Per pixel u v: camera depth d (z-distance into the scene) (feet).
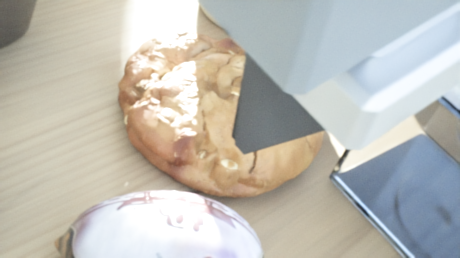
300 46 0.215
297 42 0.214
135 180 0.940
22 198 0.869
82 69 1.070
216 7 0.246
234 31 0.244
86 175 0.923
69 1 1.184
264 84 0.348
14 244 0.819
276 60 0.229
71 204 0.882
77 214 0.874
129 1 1.232
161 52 1.073
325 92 0.283
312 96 0.293
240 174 0.932
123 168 0.949
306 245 0.940
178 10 1.253
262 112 0.368
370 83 0.270
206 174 0.937
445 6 0.264
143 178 0.946
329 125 0.293
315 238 0.953
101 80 1.064
